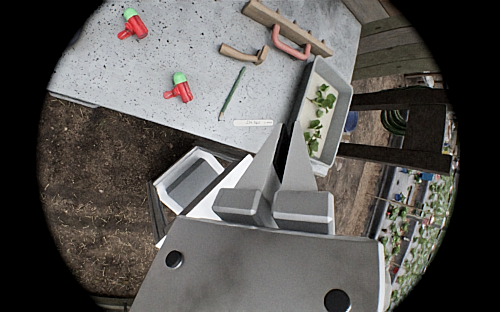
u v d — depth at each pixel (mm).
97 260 1041
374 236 2546
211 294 50
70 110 880
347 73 667
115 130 1020
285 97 530
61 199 906
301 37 481
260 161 92
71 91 284
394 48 1030
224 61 423
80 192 961
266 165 89
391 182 2546
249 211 69
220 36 408
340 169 2223
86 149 952
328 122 632
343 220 2461
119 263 1118
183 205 1042
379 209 2580
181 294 53
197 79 398
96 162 990
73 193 941
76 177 941
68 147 901
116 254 1103
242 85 455
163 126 1155
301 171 79
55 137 856
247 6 395
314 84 571
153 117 365
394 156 921
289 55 516
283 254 52
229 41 421
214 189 602
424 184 4074
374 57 1187
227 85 436
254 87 474
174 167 1094
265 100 497
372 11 592
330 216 58
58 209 898
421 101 850
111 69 313
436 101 782
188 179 1035
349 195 2434
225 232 63
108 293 1089
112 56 309
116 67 317
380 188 2623
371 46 1109
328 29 584
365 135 2429
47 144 835
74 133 908
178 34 362
